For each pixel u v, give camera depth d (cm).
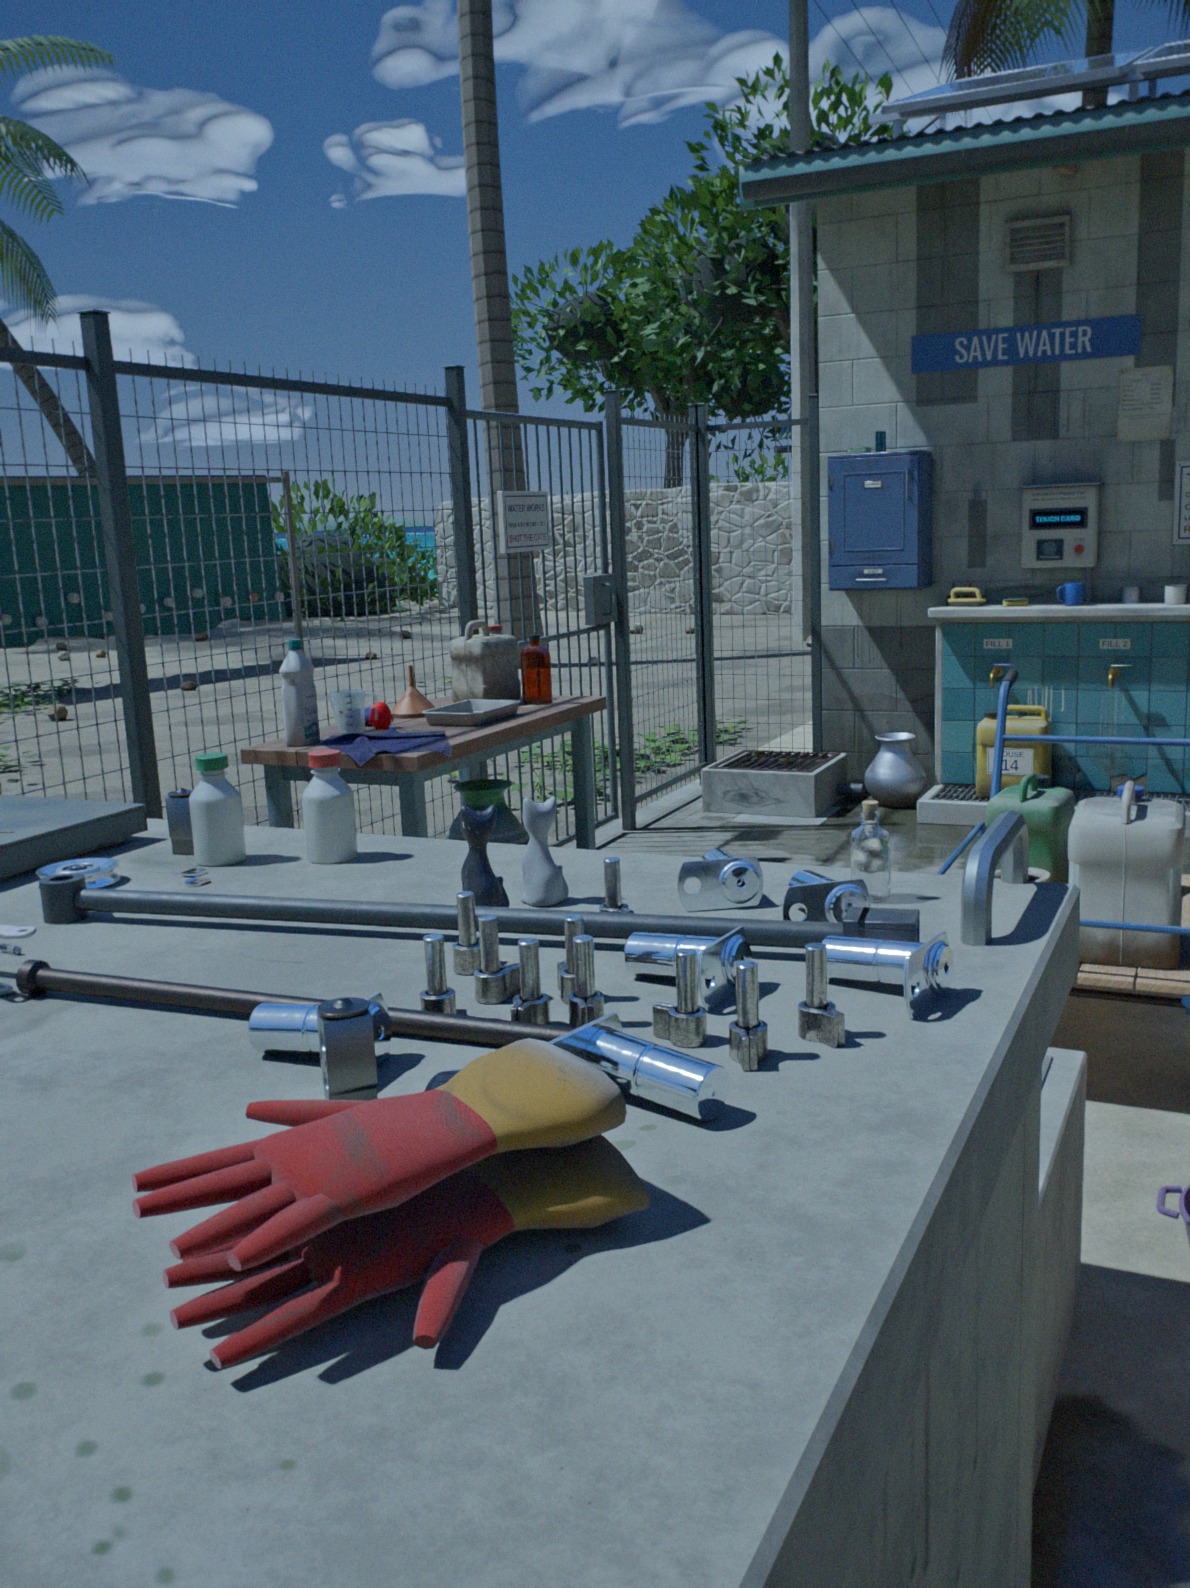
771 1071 98.1
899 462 598.2
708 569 671.3
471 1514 55.6
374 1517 55.6
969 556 616.8
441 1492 56.9
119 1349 67.9
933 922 131.4
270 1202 67.4
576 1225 75.2
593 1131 75.8
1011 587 611.5
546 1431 60.4
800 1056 100.6
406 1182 69.3
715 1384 63.2
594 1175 76.0
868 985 114.9
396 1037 107.8
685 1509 55.3
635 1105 93.4
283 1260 70.5
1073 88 599.0
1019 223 576.7
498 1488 57.0
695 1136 88.4
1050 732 584.4
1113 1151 289.3
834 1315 68.2
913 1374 75.9
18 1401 64.1
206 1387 64.6
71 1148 90.6
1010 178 579.3
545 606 530.2
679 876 137.6
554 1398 62.7
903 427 618.0
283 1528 55.2
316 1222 66.1
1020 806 359.2
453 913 130.8
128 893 141.9
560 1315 69.2
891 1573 87.6
